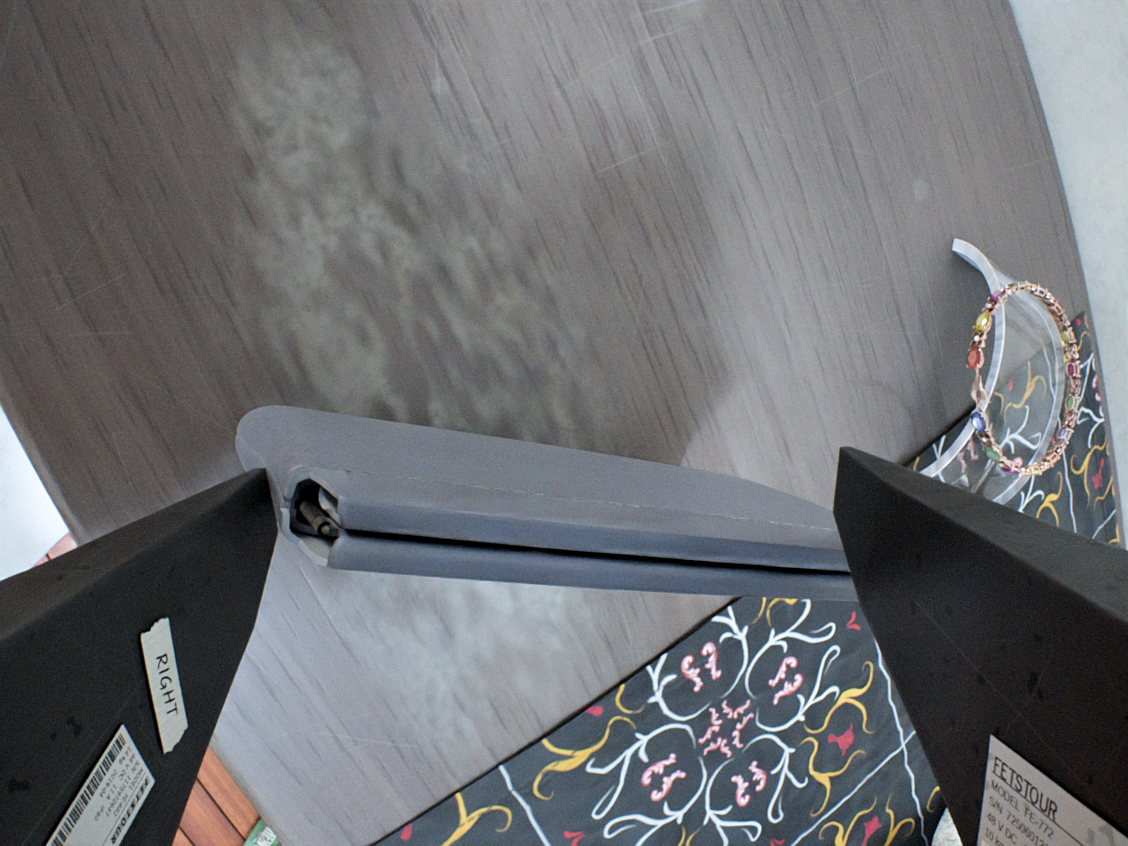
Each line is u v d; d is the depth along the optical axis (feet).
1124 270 0.988
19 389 0.472
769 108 0.711
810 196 0.741
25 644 0.203
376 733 0.606
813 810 0.825
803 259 0.744
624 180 0.653
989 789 0.242
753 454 0.739
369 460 0.332
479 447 0.422
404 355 0.588
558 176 0.627
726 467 0.727
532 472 0.388
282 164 0.534
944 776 0.273
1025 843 0.221
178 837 3.006
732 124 0.694
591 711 0.682
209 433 0.532
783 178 0.725
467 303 0.605
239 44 0.510
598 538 0.302
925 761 0.907
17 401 0.472
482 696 0.643
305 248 0.548
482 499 0.300
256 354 0.541
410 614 0.609
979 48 0.842
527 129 0.611
